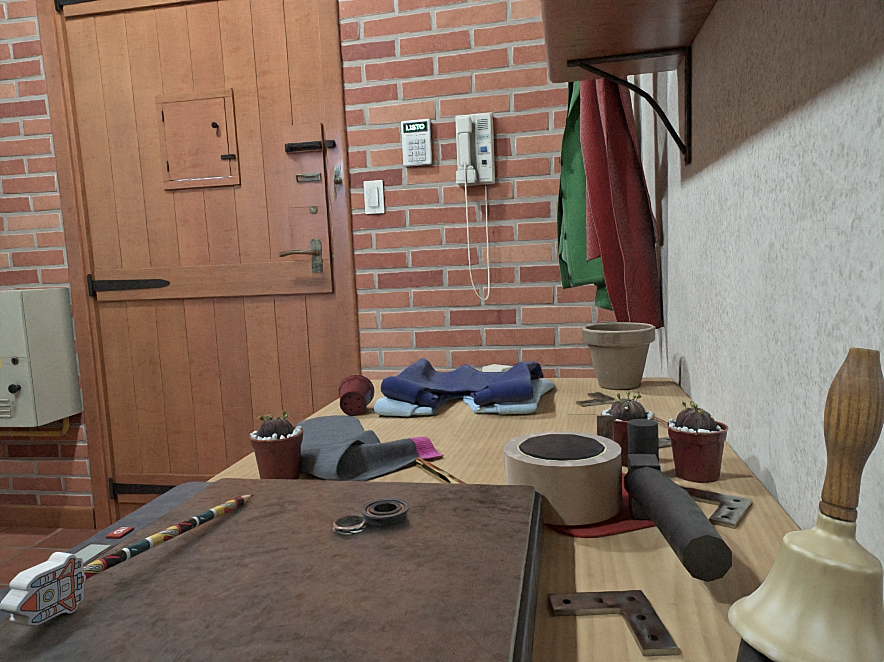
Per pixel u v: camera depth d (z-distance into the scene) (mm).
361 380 942
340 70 2160
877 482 376
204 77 2287
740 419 672
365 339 2263
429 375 1073
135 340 2467
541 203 2086
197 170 2318
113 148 2392
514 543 398
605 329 1070
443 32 2088
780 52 524
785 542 337
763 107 570
